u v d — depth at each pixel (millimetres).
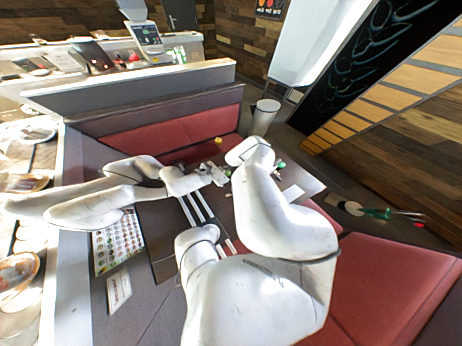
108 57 1426
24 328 240
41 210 246
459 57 611
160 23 2511
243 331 77
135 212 645
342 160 1496
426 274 405
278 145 1864
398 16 759
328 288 114
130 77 583
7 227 337
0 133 551
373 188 1395
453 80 656
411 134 932
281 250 89
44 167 454
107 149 780
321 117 1495
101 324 300
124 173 382
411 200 1172
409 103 814
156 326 400
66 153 500
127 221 549
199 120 928
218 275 107
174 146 1094
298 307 101
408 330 323
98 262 364
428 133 866
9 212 222
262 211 108
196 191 691
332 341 355
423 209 1138
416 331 321
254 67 2695
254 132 1738
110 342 295
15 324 242
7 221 345
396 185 1200
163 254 539
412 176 1067
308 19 1017
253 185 144
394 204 1312
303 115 1674
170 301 499
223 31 2818
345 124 1184
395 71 785
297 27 1105
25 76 1261
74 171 481
